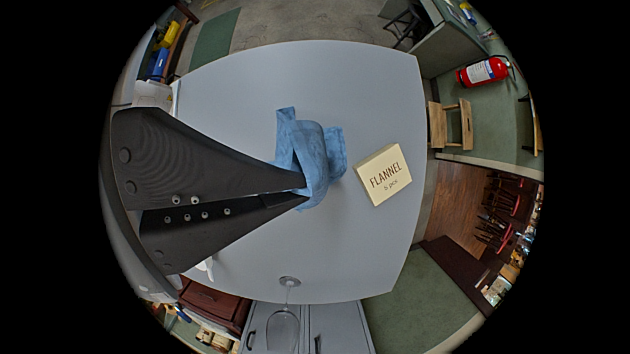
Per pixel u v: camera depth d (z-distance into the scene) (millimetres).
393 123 264
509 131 280
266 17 730
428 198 1141
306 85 242
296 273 327
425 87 933
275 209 74
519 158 225
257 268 320
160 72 530
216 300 345
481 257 1701
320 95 247
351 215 297
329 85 244
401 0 460
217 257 311
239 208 60
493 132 415
